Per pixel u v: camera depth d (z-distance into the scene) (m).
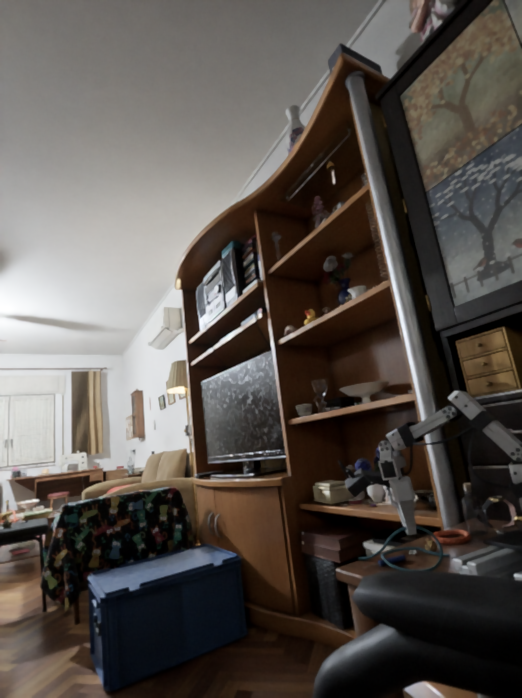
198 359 2.699
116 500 2.146
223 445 2.421
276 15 1.822
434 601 0.222
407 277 1.170
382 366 1.750
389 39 1.774
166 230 3.478
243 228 2.245
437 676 0.224
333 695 0.271
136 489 3.282
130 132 2.384
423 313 1.288
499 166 0.963
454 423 1.218
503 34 0.952
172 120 2.338
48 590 1.870
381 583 0.258
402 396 1.252
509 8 0.939
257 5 1.769
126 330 5.979
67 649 1.701
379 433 1.760
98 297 4.682
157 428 5.146
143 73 2.023
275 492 1.746
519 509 0.906
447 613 0.213
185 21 1.799
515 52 0.928
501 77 0.958
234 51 1.969
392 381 1.700
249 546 1.836
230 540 1.963
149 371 5.553
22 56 1.854
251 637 1.622
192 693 1.281
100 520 2.083
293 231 2.180
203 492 2.305
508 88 0.943
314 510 1.640
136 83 2.073
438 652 0.224
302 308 2.061
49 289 4.313
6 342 5.832
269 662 1.415
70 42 1.823
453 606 0.213
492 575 0.532
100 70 1.977
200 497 2.392
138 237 3.531
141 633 1.435
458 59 1.059
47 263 3.769
